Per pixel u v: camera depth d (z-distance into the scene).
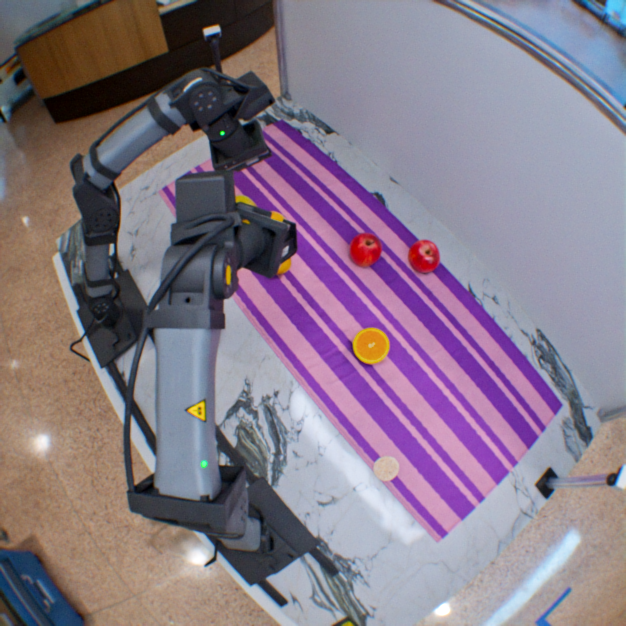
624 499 1.291
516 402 0.795
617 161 0.427
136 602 1.165
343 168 1.053
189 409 0.319
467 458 0.750
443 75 0.642
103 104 2.348
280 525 0.679
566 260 0.667
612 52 3.585
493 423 0.778
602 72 3.038
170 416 0.318
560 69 0.399
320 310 0.887
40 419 1.508
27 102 2.707
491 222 0.814
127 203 1.020
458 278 0.919
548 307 0.794
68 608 1.000
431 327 0.870
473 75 0.581
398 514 0.708
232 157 0.639
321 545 0.683
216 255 0.353
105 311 0.757
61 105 2.232
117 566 1.241
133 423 0.783
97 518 1.335
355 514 0.711
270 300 0.897
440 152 0.813
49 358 1.640
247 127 0.654
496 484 0.721
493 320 0.875
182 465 0.308
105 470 1.437
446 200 0.907
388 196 1.015
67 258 0.952
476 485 0.724
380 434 0.778
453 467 0.744
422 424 0.784
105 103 2.346
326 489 0.734
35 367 1.617
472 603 1.179
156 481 0.303
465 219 0.890
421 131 0.818
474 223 0.869
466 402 0.800
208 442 0.325
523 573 1.216
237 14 2.294
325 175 1.042
